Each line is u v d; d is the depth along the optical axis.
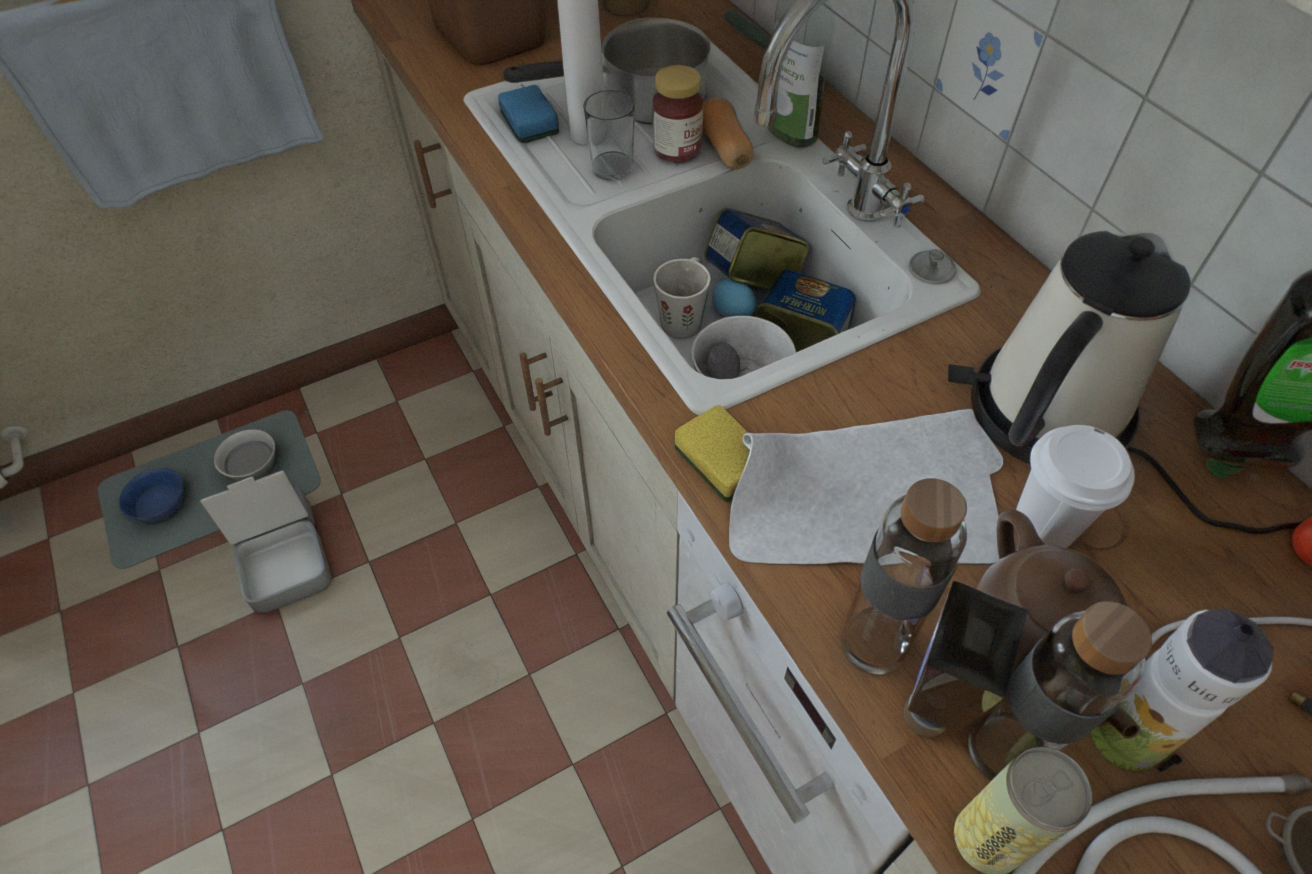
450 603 1.888
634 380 1.075
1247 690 0.649
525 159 1.333
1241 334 0.979
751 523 0.949
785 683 0.993
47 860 1.590
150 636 1.847
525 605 1.884
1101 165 1.053
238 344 2.078
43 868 1.583
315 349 2.199
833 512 0.955
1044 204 1.153
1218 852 0.749
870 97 1.376
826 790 0.995
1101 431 0.868
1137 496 0.971
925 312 1.134
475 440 2.146
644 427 1.046
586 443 1.482
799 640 0.873
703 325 1.349
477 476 2.083
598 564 1.789
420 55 1.511
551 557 1.952
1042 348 0.919
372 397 2.228
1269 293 0.932
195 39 1.509
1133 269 0.861
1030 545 0.838
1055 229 1.154
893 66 1.076
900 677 0.850
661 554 1.291
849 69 1.394
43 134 1.568
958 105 1.219
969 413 1.028
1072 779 0.645
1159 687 0.704
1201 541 0.937
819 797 1.063
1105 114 1.021
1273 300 0.931
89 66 1.461
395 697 1.766
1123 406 0.932
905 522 0.674
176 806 1.644
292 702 1.761
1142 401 1.050
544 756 1.695
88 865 1.585
